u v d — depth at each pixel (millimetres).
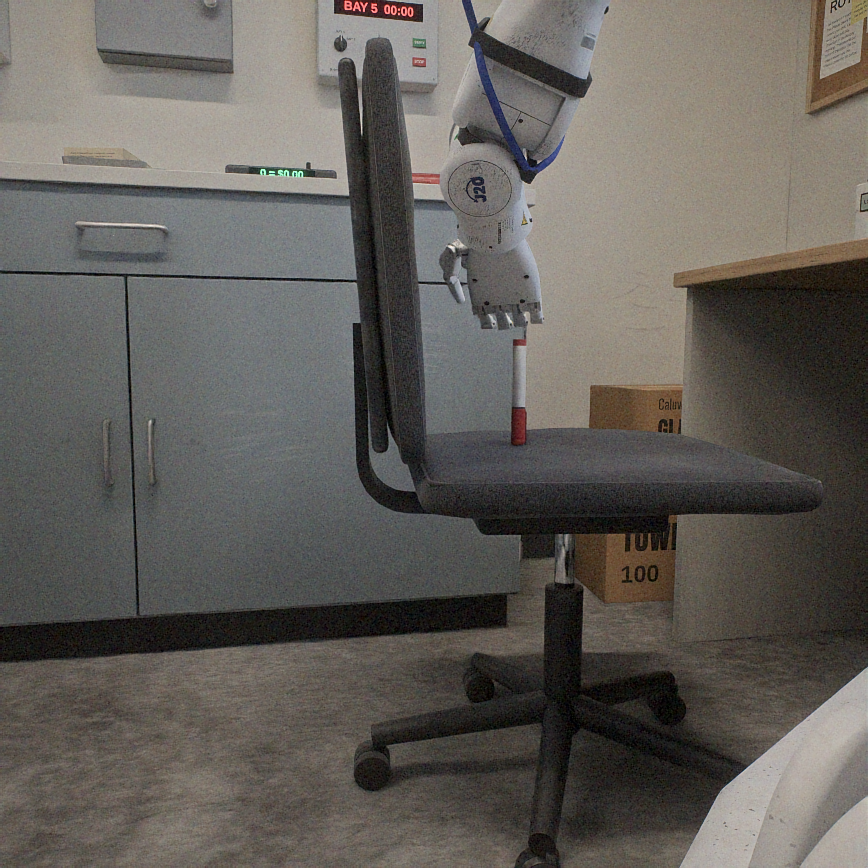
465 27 2026
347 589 1535
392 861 899
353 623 1606
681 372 2268
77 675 1405
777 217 2280
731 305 1522
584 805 1013
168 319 1408
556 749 951
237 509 1471
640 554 1824
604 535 1821
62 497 1402
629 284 2203
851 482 1627
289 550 1501
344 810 999
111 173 1349
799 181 2235
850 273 1228
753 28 2199
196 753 1137
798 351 1566
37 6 1809
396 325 787
